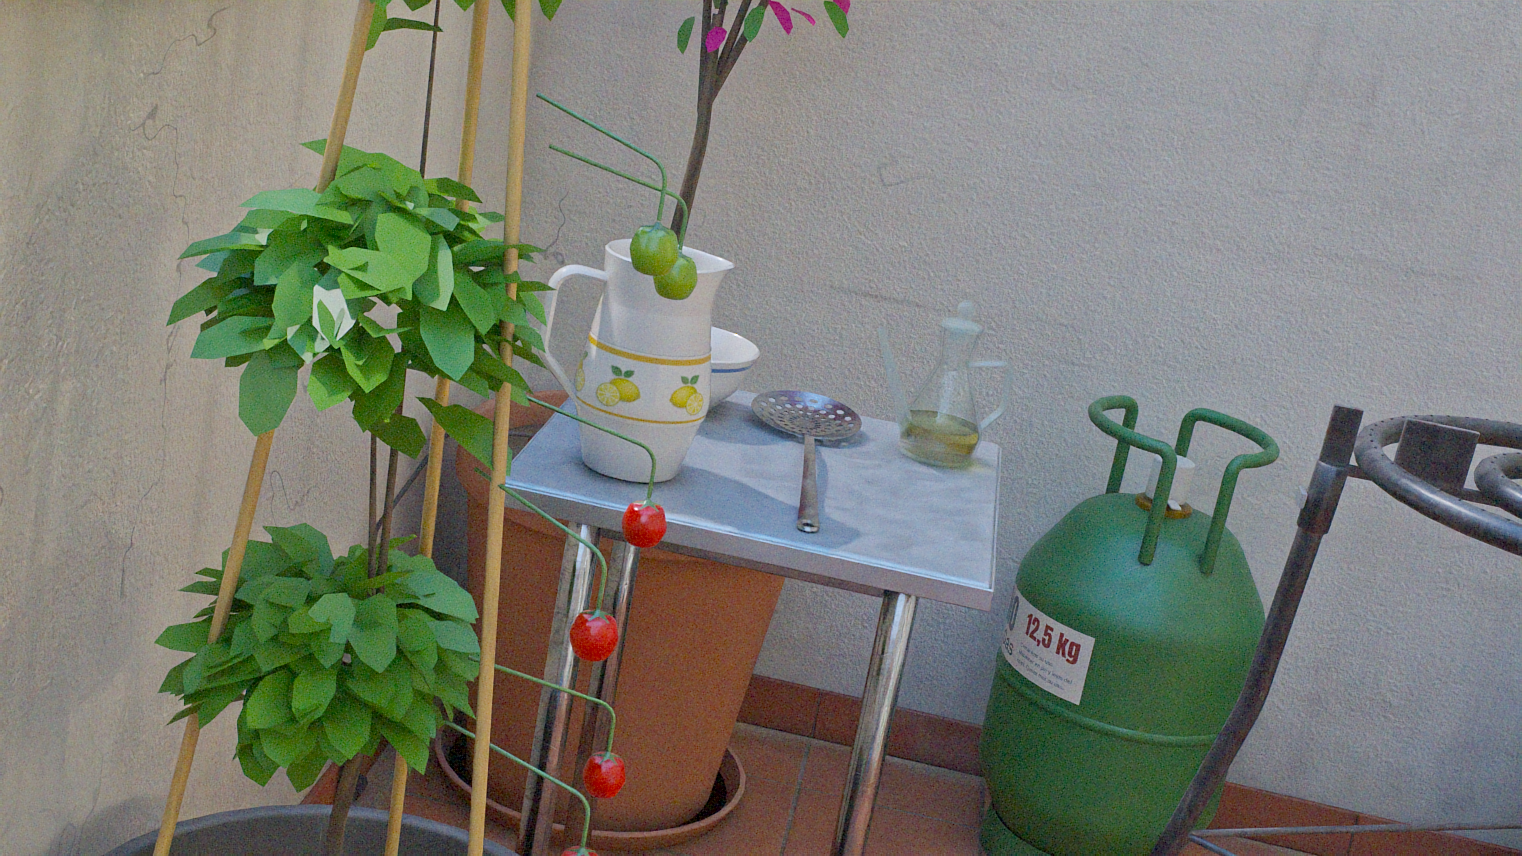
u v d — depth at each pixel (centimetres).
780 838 245.4
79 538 145.6
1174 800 236.8
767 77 250.9
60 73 127.8
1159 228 249.4
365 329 120.4
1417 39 239.4
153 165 144.6
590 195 258.2
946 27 246.3
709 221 256.9
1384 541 256.3
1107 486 249.8
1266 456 230.8
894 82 248.9
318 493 201.2
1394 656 260.2
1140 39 243.6
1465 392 249.8
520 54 121.7
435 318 120.9
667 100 253.4
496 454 127.5
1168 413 255.5
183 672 130.5
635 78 253.3
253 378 119.6
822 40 248.8
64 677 148.5
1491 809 264.0
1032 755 238.8
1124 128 246.7
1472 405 250.1
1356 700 262.5
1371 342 249.7
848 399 260.8
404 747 132.3
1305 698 263.4
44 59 125.3
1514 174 242.1
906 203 252.8
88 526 146.7
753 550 163.8
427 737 131.9
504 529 226.9
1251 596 237.0
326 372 118.0
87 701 153.8
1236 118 244.6
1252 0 240.7
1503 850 264.2
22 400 131.9
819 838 247.2
